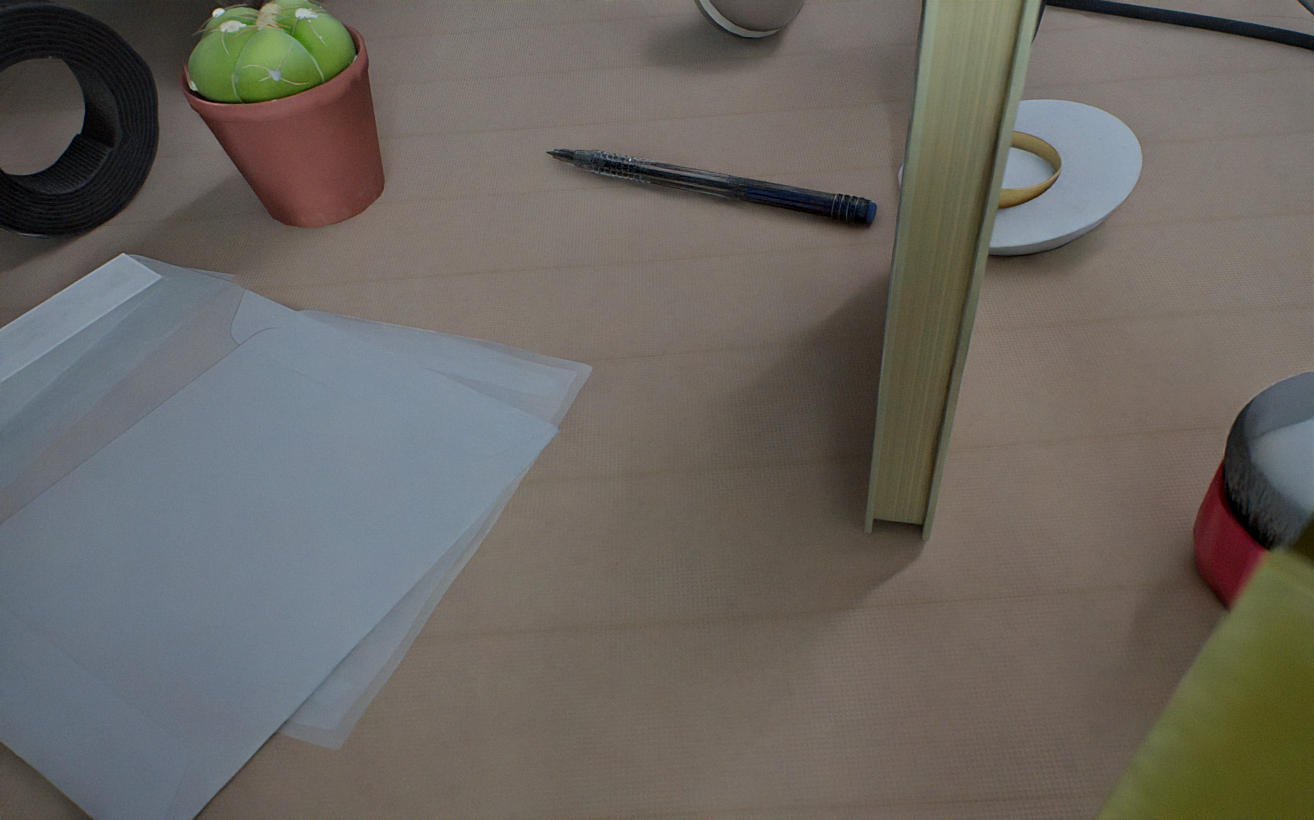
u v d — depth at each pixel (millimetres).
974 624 251
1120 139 362
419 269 371
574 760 232
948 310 213
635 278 359
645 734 236
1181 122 406
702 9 467
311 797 230
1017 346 321
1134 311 329
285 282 370
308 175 373
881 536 272
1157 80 431
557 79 469
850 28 486
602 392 319
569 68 476
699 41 487
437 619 262
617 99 452
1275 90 419
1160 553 262
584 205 394
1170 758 79
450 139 436
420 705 245
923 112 177
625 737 236
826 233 371
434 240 384
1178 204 368
